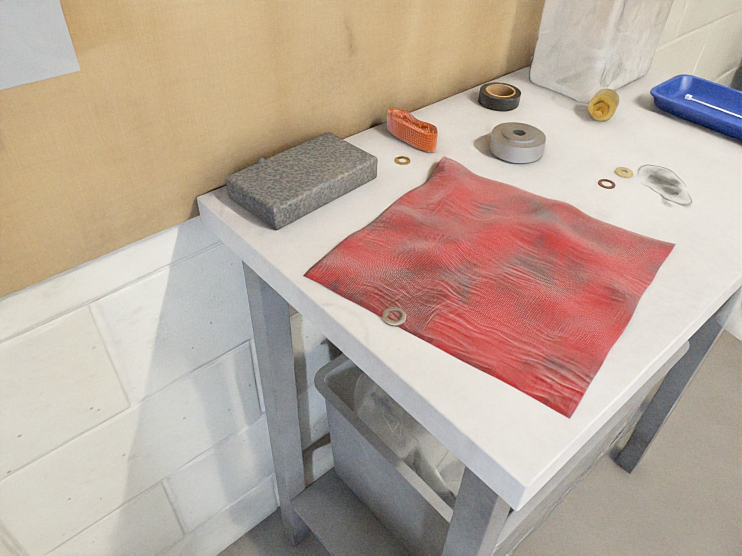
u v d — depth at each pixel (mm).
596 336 525
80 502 853
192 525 1089
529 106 881
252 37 625
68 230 600
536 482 432
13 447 720
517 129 766
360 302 553
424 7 771
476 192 693
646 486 1357
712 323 1052
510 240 629
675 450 1431
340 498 1104
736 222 671
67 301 665
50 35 408
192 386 885
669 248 625
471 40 870
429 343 519
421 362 503
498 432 453
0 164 523
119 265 686
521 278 584
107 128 571
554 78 962
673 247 625
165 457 931
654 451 1427
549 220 642
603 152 783
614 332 532
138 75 565
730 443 1450
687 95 905
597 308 555
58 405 733
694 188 723
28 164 539
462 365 502
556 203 684
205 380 898
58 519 840
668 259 617
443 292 561
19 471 748
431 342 518
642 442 1305
